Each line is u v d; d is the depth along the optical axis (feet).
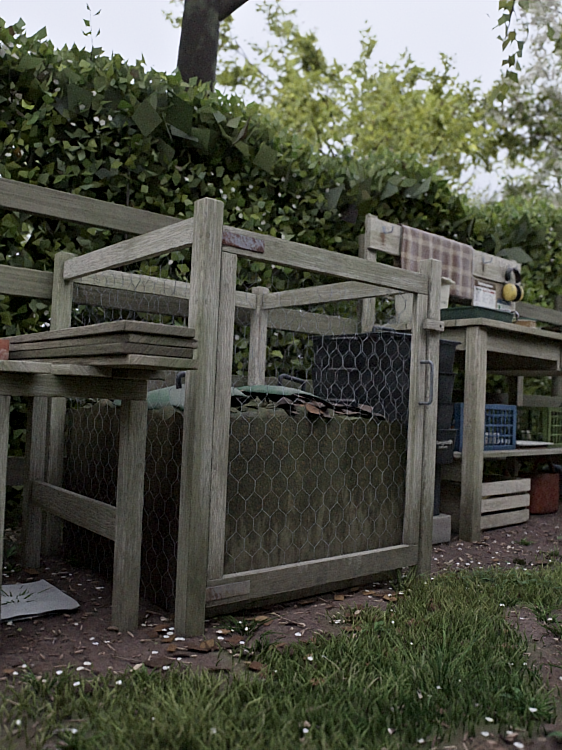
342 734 3.170
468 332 8.489
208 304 4.730
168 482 5.215
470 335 8.463
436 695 3.849
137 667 4.015
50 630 4.606
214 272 4.764
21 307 7.573
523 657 4.260
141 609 5.163
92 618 4.903
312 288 7.769
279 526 5.449
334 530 5.858
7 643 4.316
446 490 8.986
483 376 8.433
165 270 8.890
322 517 5.764
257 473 5.303
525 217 14.376
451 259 11.079
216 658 4.272
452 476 8.618
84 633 4.516
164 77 8.802
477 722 3.488
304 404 5.476
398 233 10.275
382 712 3.593
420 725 3.334
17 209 6.785
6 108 7.841
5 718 3.300
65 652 4.223
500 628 4.844
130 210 7.608
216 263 4.775
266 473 5.363
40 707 3.410
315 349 8.290
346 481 5.956
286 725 3.206
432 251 10.765
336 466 5.875
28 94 7.818
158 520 5.223
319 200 10.807
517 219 14.230
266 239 5.112
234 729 3.316
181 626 4.639
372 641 4.495
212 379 4.750
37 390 4.274
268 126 9.839
